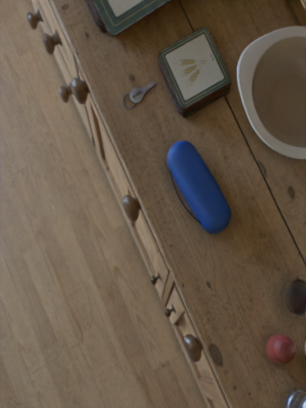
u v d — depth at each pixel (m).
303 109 1.000
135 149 0.993
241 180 0.987
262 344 0.942
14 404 1.853
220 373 0.933
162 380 1.874
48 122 2.012
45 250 1.937
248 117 0.937
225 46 1.028
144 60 1.020
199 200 0.938
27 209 1.959
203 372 1.596
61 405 1.855
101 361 1.880
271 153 0.997
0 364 1.873
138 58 1.021
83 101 1.173
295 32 0.963
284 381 0.933
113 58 1.020
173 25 1.033
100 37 1.026
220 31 1.033
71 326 1.897
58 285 1.918
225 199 0.949
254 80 0.976
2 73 2.038
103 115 1.004
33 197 1.966
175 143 0.963
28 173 1.980
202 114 1.006
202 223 0.944
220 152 0.995
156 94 1.010
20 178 1.976
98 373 1.874
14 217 1.954
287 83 1.008
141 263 1.936
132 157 0.991
